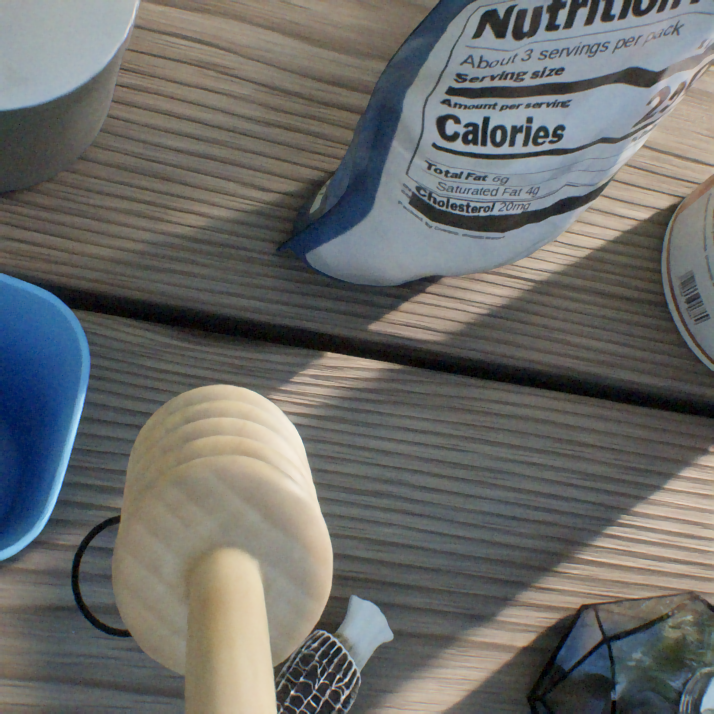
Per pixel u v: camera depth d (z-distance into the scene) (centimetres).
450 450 40.6
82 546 36.0
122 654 35.4
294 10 42.7
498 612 39.7
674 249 44.2
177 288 38.7
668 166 46.6
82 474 36.3
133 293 38.3
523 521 40.8
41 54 32.2
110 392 37.2
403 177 32.9
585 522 41.6
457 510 40.1
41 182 38.0
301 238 39.4
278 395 39.0
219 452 10.6
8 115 31.9
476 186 32.5
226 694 7.7
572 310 43.5
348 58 42.9
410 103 29.7
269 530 10.1
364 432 39.7
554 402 42.4
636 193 45.8
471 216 33.7
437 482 40.1
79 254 37.9
